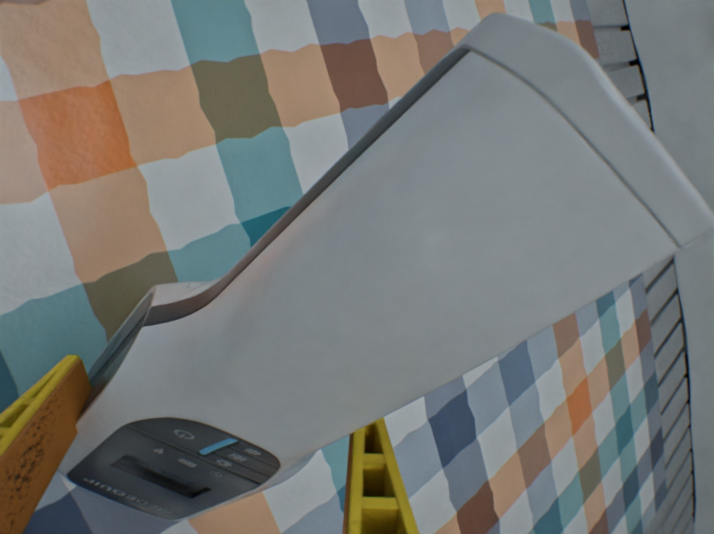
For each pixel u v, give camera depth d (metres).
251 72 0.290
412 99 0.085
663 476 0.680
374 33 0.348
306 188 0.312
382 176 0.081
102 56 0.239
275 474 0.144
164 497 0.174
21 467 0.123
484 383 0.415
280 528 0.296
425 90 0.083
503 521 0.433
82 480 0.175
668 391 0.683
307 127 0.313
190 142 0.268
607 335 0.554
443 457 0.384
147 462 0.152
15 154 0.215
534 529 0.465
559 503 0.493
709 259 0.658
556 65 0.061
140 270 0.251
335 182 0.095
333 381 0.104
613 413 0.566
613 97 0.059
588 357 0.526
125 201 0.247
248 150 0.289
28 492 0.125
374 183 0.082
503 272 0.080
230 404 0.114
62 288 0.228
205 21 0.272
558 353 0.487
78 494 0.228
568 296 0.082
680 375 0.715
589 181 0.067
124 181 0.246
